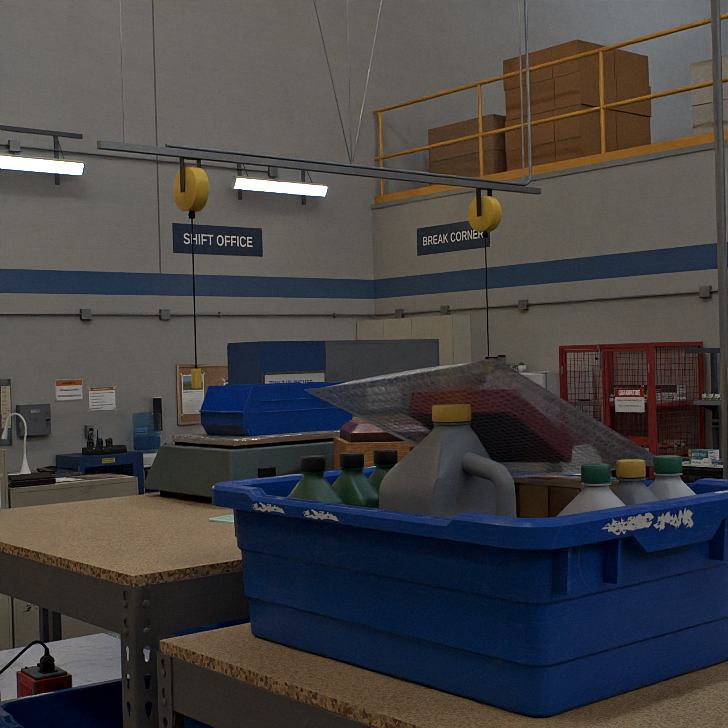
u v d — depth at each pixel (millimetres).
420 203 12938
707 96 10676
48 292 10983
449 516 1292
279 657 1447
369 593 1348
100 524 2145
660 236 10562
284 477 1629
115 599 1647
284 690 1337
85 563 1722
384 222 13400
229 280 12286
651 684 1281
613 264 10965
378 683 1318
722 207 2776
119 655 3083
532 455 1493
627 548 1225
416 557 1274
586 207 11190
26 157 10668
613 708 1201
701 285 10252
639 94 12395
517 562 1159
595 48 11967
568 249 11370
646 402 9891
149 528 2074
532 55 12239
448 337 12248
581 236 11245
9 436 10699
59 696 2520
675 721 1153
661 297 10570
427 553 1260
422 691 1282
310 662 1418
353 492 1543
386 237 13380
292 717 1324
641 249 10722
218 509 2318
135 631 1606
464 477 1308
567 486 1456
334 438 2414
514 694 1186
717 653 1349
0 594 7434
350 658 1392
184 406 11897
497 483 1265
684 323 10393
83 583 1723
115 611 1648
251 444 2358
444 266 12676
